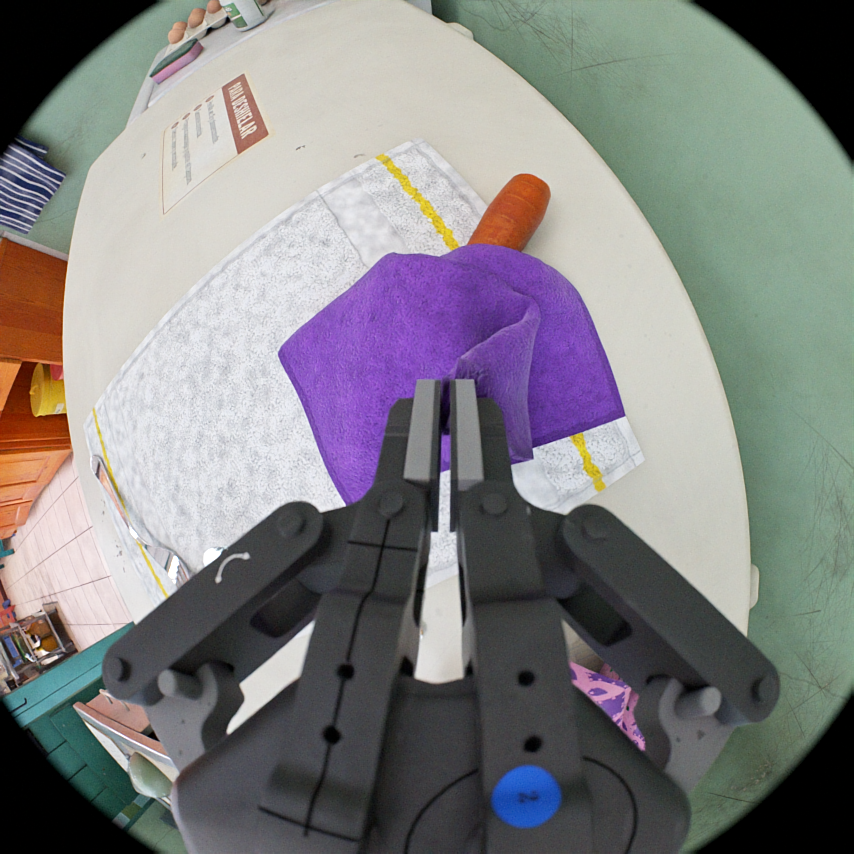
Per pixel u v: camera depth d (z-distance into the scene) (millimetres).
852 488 112
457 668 169
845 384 111
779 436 214
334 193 166
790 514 207
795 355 166
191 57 193
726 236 193
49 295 607
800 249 115
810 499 173
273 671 183
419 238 161
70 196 469
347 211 165
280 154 174
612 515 53
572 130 153
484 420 81
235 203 178
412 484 65
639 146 227
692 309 151
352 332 144
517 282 134
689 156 175
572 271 158
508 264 130
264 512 174
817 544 160
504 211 131
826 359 128
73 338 203
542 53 227
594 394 152
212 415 176
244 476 175
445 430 98
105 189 202
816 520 163
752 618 275
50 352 622
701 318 289
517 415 131
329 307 152
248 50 180
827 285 102
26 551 1493
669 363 153
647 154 225
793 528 201
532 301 131
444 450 151
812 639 138
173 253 184
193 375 178
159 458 183
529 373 140
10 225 290
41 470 1035
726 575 149
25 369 832
